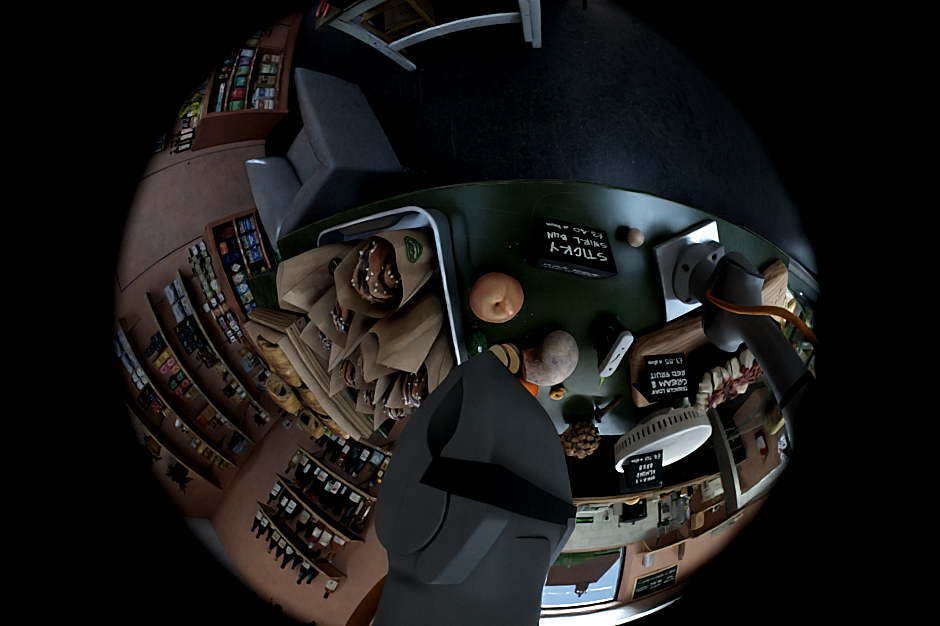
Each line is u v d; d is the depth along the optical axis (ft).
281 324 0.936
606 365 0.892
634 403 1.253
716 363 0.556
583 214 0.766
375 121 2.064
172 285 1.498
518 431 0.242
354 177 1.904
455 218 0.956
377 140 2.079
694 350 0.744
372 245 0.702
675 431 0.800
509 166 2.962
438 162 3.217
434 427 0.293
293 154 2.142
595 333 1.061
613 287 0.892
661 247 0.657
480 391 0.278
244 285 3.481
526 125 2.442
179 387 1.539
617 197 0.665
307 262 0.773
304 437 4.935
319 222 1.187
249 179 1.775
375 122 2.063
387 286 0.703
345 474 4.069
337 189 1.936
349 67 1.918
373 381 1.024
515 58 1.607
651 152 1.879
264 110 1.874
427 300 0.989
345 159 1.601
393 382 1.258
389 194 3.811
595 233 0.761
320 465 3.646
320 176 1.571
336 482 3.352
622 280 0.856
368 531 2.725
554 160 2.672
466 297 1.190
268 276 0.939
